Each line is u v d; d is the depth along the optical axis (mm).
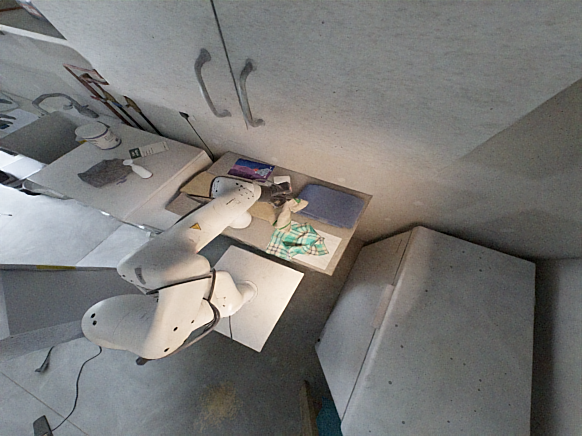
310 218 954
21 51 1040
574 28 166
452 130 285
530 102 222
